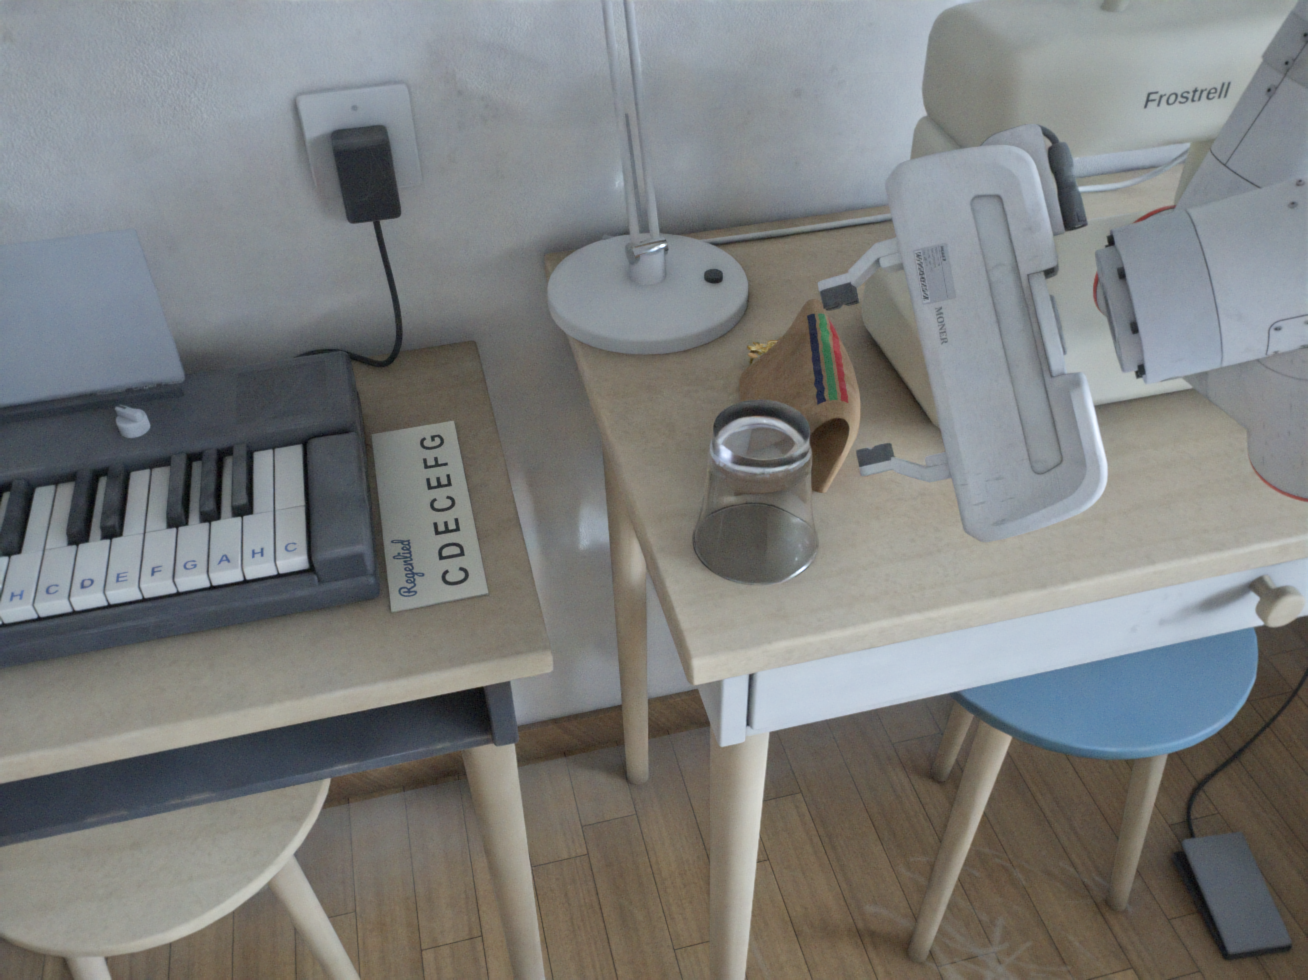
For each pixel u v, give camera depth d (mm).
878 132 1085
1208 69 729
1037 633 815
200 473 884
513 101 983
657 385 909
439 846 1448
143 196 959
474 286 1086
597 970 1326
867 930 1355
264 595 818
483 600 852
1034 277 583
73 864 967
